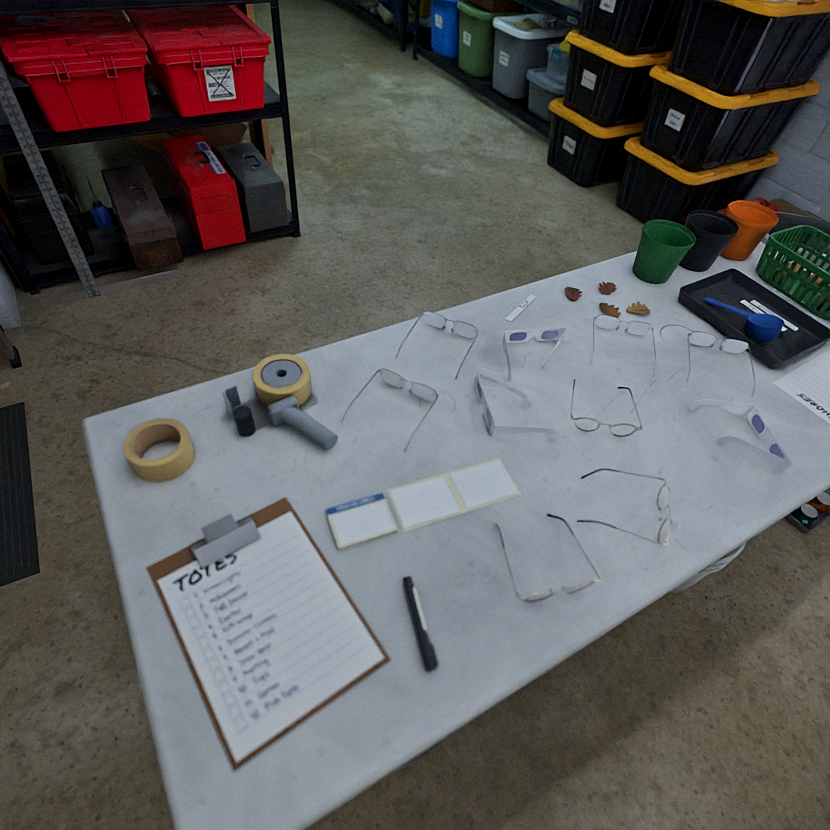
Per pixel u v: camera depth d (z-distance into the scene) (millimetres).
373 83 4290
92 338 2182
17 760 1256
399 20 4784
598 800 1290
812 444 1084
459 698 731
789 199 3113
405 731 700
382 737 694
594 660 1502
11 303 2170
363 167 3335
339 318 2378
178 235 2546
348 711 711
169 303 2359
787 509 979
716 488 995
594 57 2926
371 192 3137
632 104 3065
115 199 2377
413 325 1233
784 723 1432
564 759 1340
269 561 833
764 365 1234
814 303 1405
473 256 2779
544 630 800
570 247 2906
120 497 891
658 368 1200
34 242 2237
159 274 2433
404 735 697
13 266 2290
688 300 1338
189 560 826
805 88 2688
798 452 1068
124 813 1208
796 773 1358
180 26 2056
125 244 2467
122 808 1213
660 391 1152
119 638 1447
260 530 866
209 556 821
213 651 742
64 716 1320
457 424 1049
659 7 2706
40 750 1272
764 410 1138
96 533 1637
